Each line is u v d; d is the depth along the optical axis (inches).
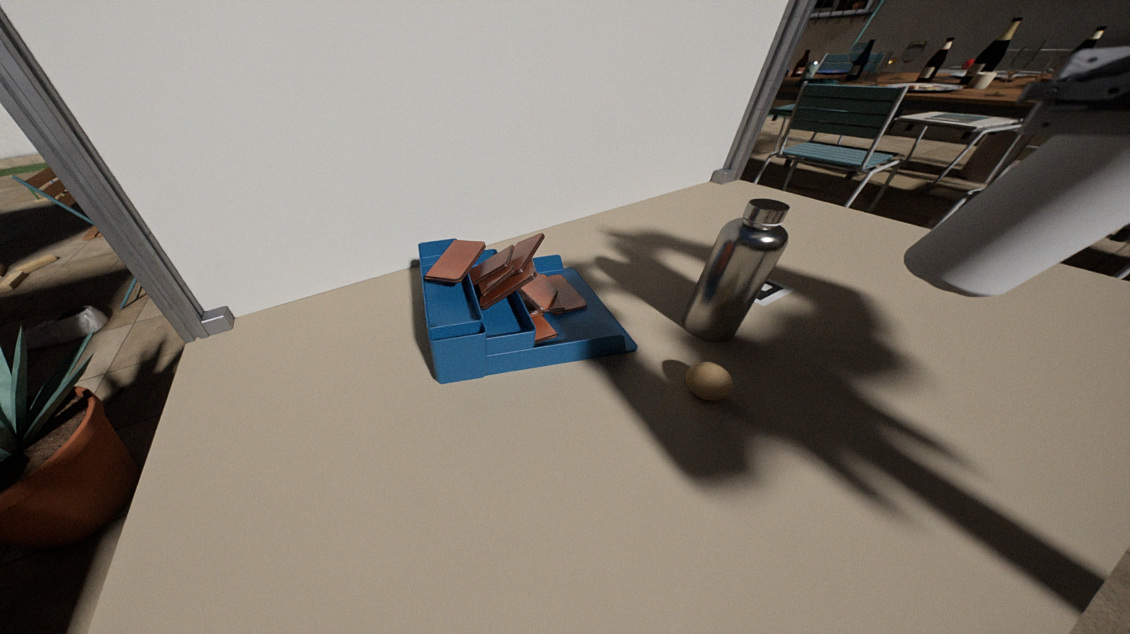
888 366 18.38
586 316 23.17
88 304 82.69
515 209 31.82
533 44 24.65
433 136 25.23
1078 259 67.80
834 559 12.13
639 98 30.85
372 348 22.55
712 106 35.02
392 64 21.80
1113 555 11.65
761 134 155.60
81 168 17.39
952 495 13.41
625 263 28.37
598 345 19.75
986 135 96.76
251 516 14.77
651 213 35.52
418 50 21.97
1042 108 8.30
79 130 17.51
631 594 11.79
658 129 33.72
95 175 17.75
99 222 18.81
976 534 12.38
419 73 22.68
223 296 25.22
